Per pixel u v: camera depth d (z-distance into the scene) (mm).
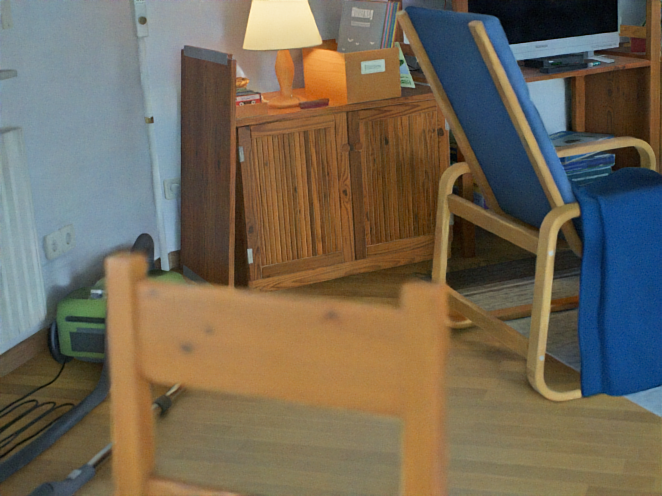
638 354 3008
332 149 4027
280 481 2710
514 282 4004
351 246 4138
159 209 3962
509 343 3117
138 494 1297
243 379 1214
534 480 2635
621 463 2687
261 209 3965
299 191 4008
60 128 3747
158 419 3097
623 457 2715
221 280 4003
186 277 4331
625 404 2998
